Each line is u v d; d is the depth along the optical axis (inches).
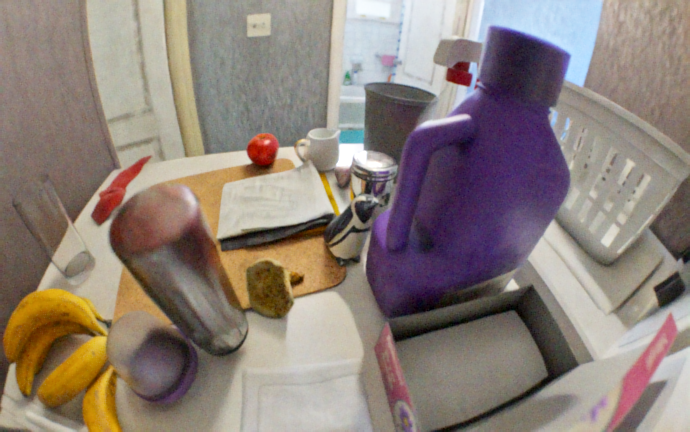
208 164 19.14
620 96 20.18
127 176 16.71
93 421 4.07
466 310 8.85
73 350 6.59
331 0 40.00
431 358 8.04
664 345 2.48
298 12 40.45
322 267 12.23
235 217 13.95
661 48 11.07
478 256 7.74
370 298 11.28
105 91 33.02
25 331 4.25
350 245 11.74
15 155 7.00
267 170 18.49
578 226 14.52
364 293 11.46
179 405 6.63
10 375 3.66
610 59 19.67
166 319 9.05
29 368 4.10
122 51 30.38
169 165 18.88
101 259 10.81
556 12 43.91
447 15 51.04
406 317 7.99
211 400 7.10
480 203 6.68
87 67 13.04
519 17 45.61
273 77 48.39
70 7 8.02
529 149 5.96
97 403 4.72
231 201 15.06
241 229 12.52
